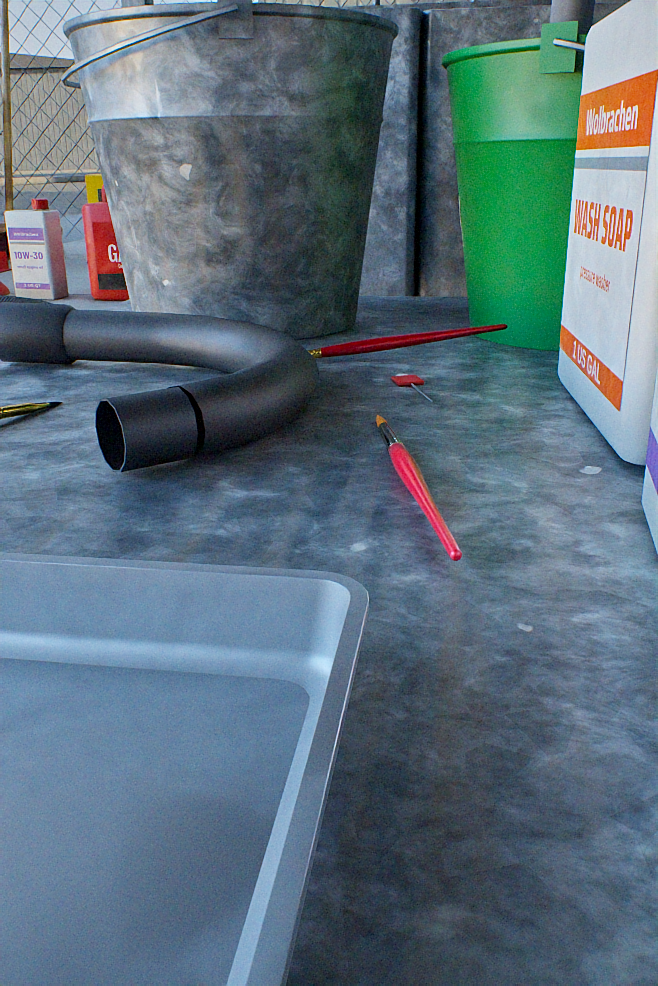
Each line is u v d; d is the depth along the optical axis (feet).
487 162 2.121
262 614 0.817
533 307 2.179
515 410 1.687
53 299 6.158
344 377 1.961
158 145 2.132
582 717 0.757
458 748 0.719
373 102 2.279
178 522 1.179
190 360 2.001
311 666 0.811
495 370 2.010
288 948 0.424
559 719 0.755
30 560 0.843
